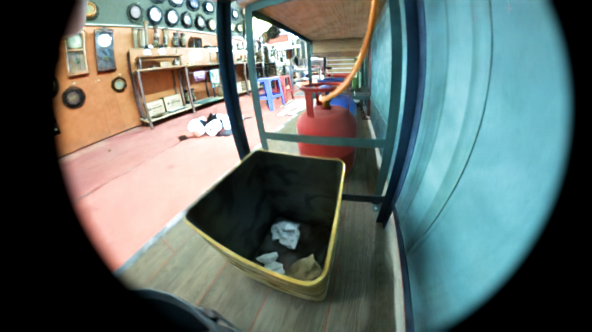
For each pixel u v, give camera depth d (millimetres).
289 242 307
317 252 300
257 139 1042
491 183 84
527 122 53
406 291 112
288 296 179
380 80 837
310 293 112
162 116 1360
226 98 352
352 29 766
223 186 232
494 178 82
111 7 645
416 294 116
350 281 211
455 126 171
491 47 92
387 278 199
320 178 322
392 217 384
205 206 182
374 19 251
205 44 2459
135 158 620
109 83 849
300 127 534
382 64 760
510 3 51
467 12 117
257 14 432
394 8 279
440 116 219
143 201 341
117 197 289
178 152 795
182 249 233
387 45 615
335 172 306
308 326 112
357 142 404
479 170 108
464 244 88
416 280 139
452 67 176
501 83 84
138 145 804
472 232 85
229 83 360
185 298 109
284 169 343
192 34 2109
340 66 1639
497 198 70
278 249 307
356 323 111
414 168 312
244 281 201
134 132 1077
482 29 99
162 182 490
